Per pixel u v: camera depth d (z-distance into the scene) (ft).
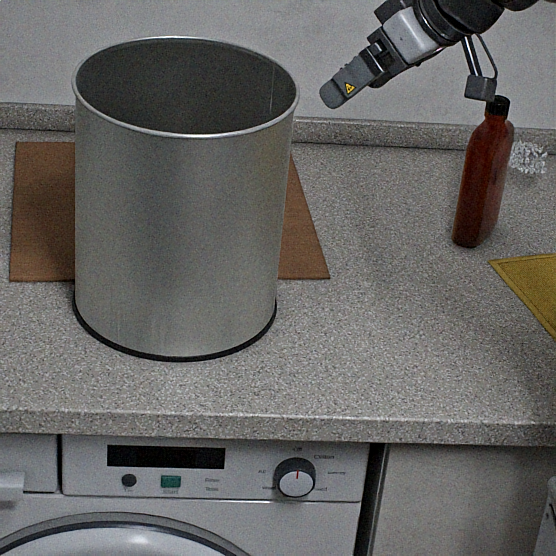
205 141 4.706
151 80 5.428
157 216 4.873
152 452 5.243
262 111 5.397
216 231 4.937
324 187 6.524
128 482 5.306
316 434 5.062
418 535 5.502
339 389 5.171
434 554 5.567
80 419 4.958
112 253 5.042
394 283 5.844
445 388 5.232
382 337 5.490
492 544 5.556
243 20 6.584
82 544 5.343
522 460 5.312
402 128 6.893
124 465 5.273
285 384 5.169
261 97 5.372
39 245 5.842
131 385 5.084
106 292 5.161
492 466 5.320
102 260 5.097
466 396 5.199
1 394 4.973
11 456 5.222
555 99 6.917
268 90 5.322
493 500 5.420
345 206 6.383
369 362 5.336
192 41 5.365
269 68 5.274
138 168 4.783
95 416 4.955
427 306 5.712
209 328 5.186
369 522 5.605
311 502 5.460
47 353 5.210
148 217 4.883
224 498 5.403
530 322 5.674
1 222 6.003
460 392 5.218
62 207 6.132
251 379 5.178
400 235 6.196
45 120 6.752
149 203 4.850
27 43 6.584
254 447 5.263
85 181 5.007
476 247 6.162
